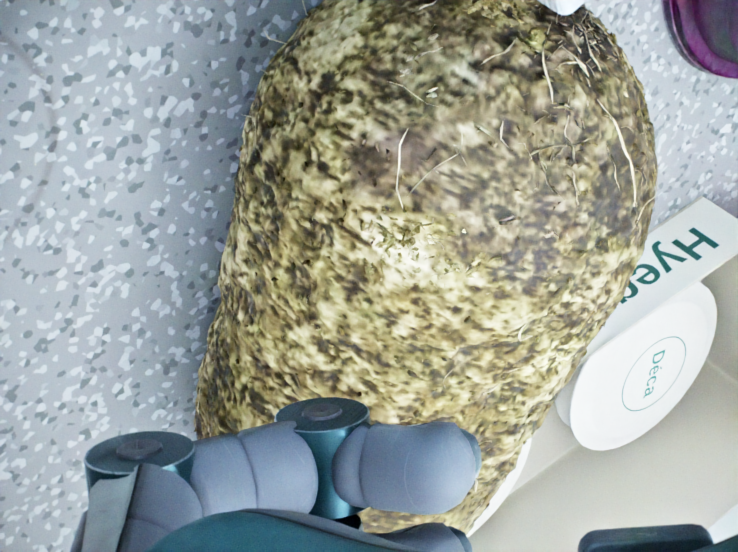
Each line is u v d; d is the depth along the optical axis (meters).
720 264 0.518
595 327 0.364
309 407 0.242
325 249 0.337
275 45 0.381
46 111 0.348
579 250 0.337
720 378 0.589
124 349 0.402
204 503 0.226
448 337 0.340
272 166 0.342
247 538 0.168
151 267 0.393
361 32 0.334
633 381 0.537
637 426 0.558
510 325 0.340
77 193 0.365
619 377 0.530
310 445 0.235
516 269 0.333
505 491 0.545
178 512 0.212
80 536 0.217
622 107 0.345
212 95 0.376
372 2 0.341
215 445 0.230
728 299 0.561
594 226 0.339
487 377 0.351
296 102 0.340
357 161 0.328
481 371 0.349
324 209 0.333
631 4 0.461
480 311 0.336
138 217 0.381
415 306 0.335
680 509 0.550
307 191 0.335
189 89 0.371
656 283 0.514
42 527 0.417
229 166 0.392
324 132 0.332
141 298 0.396
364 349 0.344
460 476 0.233
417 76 0.326
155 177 0.378
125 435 0.233
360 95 0.329
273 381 0.362
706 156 0.530
